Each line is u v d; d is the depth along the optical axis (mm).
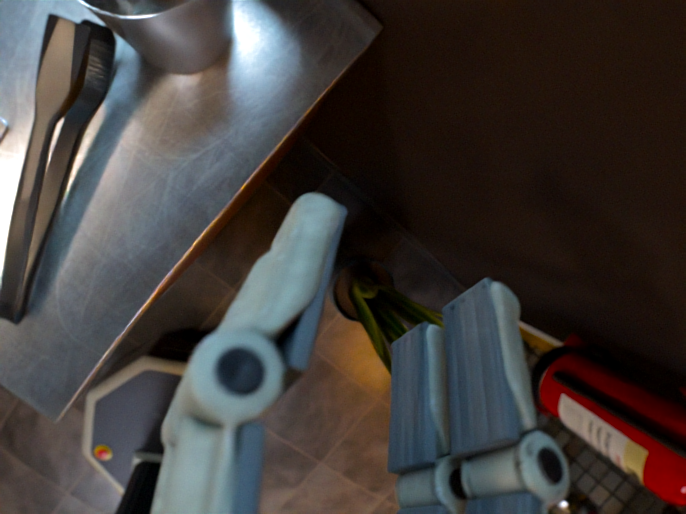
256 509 51
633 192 302
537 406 793
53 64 280
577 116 281
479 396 91
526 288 792
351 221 1299
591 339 742
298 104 388
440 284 1405
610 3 184
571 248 481
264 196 1228
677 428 492
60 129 340
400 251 1353
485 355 95
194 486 52
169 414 78
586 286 545
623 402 589
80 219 363
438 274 1397
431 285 1399
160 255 385
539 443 81
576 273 534
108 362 1213
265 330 67
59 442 1219
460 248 918
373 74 475
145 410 1006
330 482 1455
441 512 93
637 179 286
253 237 1243
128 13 328
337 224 91
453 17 288
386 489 1513
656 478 486
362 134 717
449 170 564
